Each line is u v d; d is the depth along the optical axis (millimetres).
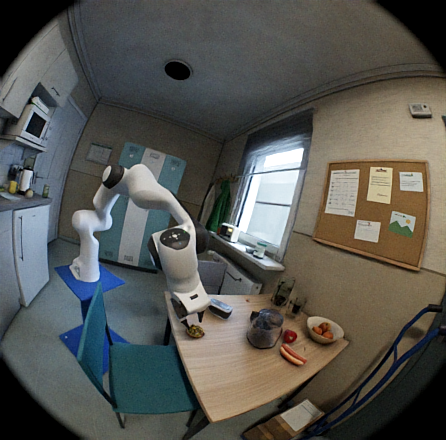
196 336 481
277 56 868
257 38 723
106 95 1749
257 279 1337
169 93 1762
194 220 484
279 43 716
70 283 535
